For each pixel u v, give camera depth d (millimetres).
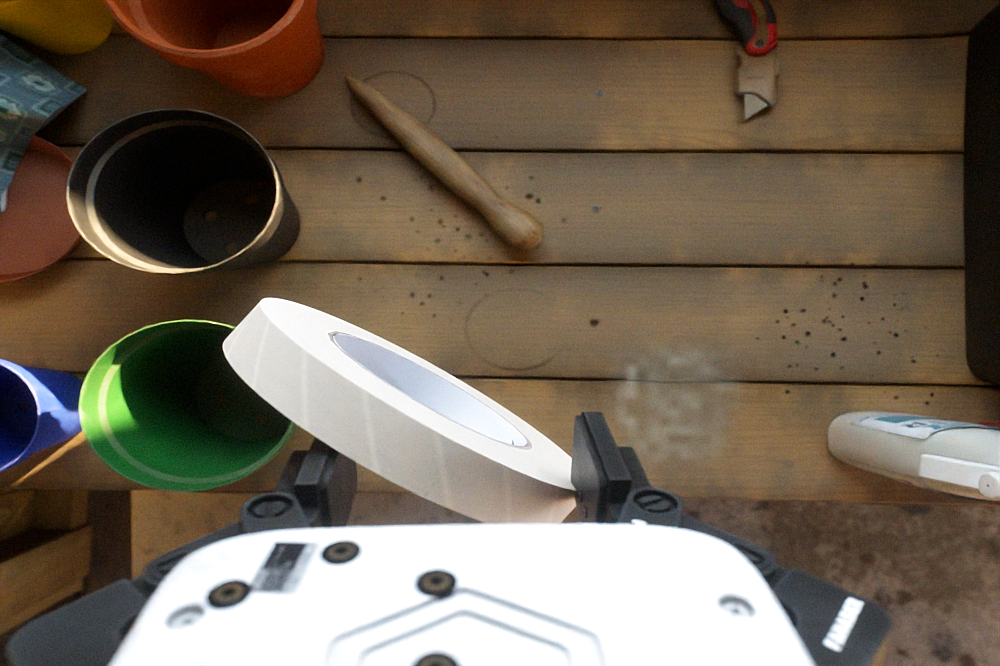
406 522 720
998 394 543
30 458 553
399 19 569
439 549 121
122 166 479
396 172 561
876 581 1363
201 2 531
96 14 545
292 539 124
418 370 271
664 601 110
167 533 724
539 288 554
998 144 508
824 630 130
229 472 455
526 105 563
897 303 549
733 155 558
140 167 493
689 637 104
